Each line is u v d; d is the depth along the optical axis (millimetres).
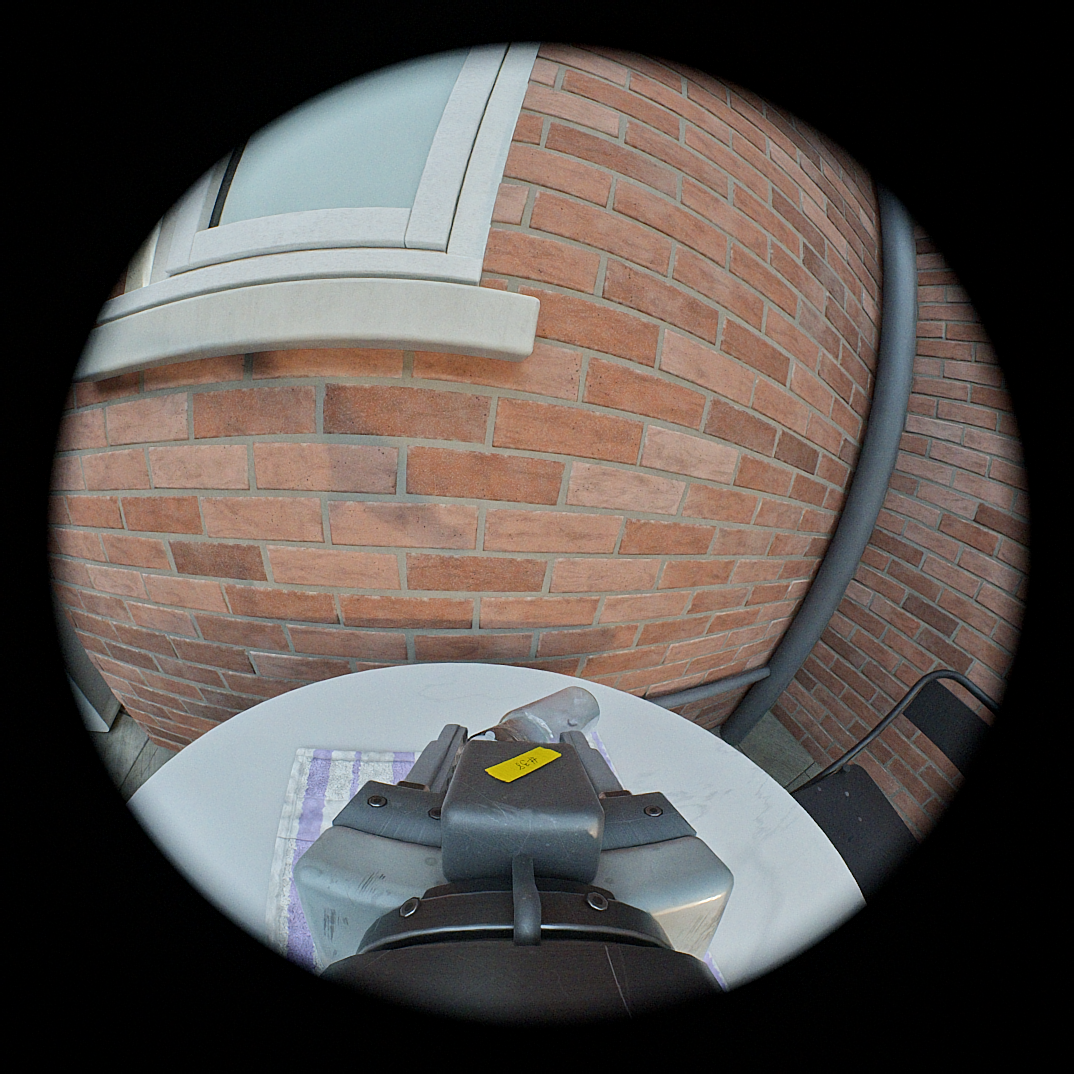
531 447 385
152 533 263
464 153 222
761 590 665
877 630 678
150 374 185
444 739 99
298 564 361
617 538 480
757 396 436
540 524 433
